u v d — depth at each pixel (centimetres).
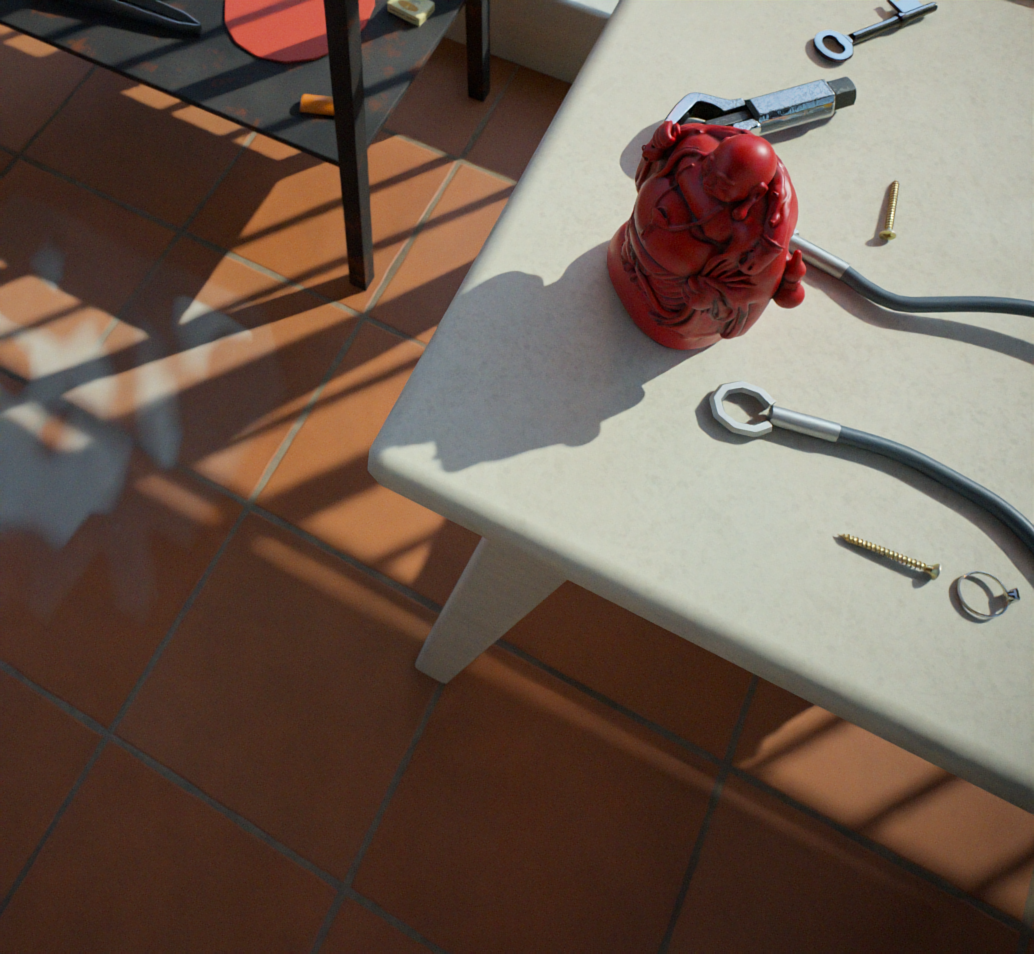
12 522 117.6
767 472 42.8
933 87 52.7
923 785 99.8
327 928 96.2
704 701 104.6
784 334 46.0
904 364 45.0
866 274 47.4
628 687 105.6
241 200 139.5
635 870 97.3
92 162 144.1
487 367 45.9
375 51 123.8
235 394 124.7
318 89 121.1
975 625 39.3
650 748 102.6
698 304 40.2
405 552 113.9
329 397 123.9
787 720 103.3
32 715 107.1
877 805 99.1
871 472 42.6
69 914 97.8
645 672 106.3
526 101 145.8
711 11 56.2
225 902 97.7
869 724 38.6
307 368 126.0
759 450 43.3
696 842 98.3
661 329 44.8
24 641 111.0
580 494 42.7
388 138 143.6
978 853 96.7
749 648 39.6
